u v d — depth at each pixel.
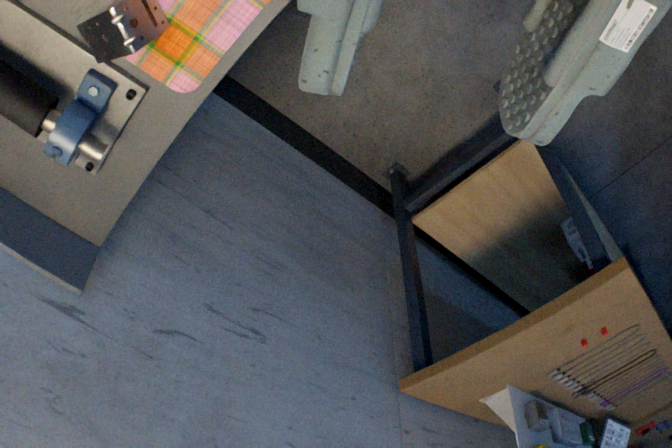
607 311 0.897
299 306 1.098
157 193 0.973
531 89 0.107
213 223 1.050
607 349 1.022
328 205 1.444
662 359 1.136
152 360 0.744
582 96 0.096
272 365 0.934
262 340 0.956
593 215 1.543
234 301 0.964
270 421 0.843
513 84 0.118
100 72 0.502
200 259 0.962
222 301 0.940
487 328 1.776
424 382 1.087
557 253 1.690
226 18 0.474
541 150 1.188
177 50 0.499
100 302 0.731
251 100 1.474
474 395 1.164
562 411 1.215
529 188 1.457
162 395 0.717
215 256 0.998
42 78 0.499
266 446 0.800
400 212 1.574
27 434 0.500
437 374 1.059
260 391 0.872
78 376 0.623
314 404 0.948
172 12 0.465
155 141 0.593
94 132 0.564
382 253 1.512
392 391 1.151
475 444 1.266
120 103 0.535
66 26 0.464
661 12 0.069
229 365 0.858
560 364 1.066
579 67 0.089
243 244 1.083
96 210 0.682
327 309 1.163
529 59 0.108
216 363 0.840
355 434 0.974
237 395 0.829
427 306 1.528
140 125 0.574
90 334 0.683
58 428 0.545
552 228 1.590
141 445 0.631
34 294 0.639
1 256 0.622
